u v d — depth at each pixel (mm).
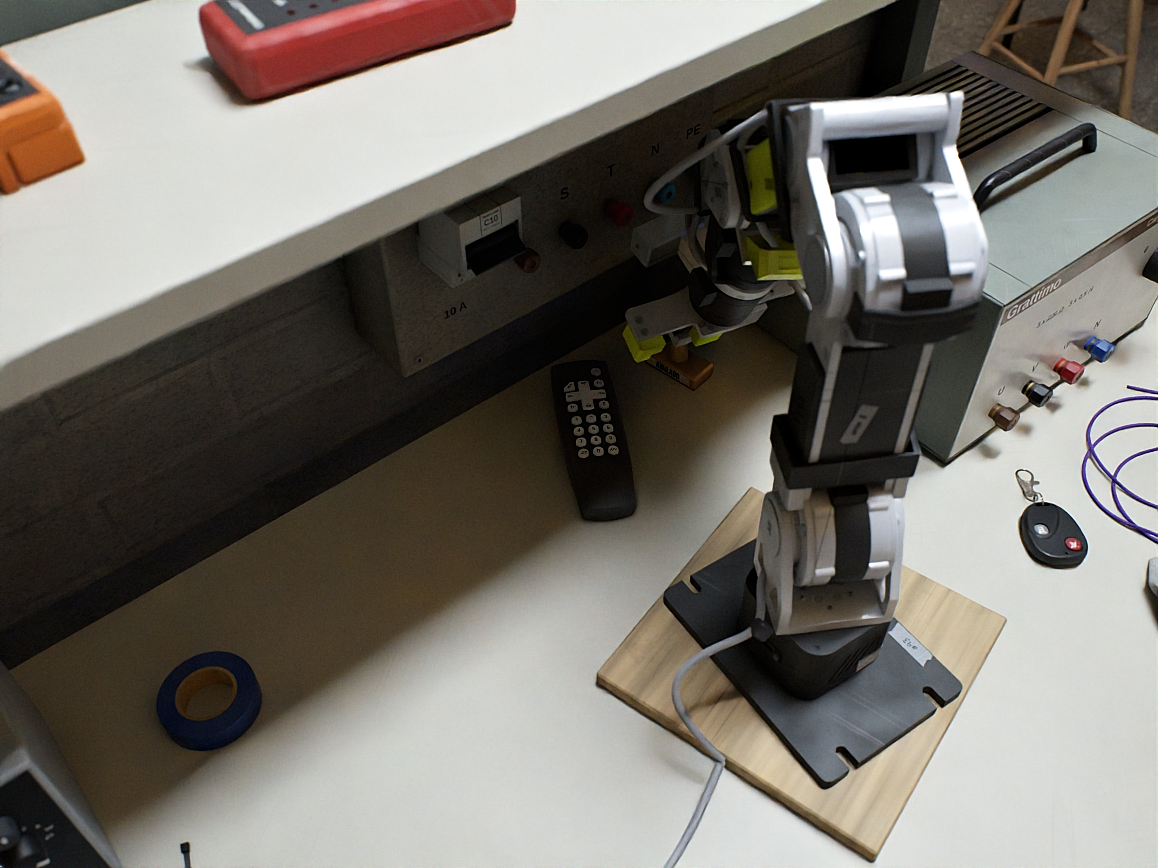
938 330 507
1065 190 863
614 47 531
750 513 845
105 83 511
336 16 493
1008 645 774
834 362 560
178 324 416
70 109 495
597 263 935
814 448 606
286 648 780
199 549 921
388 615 798
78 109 495
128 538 861
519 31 544
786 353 995
